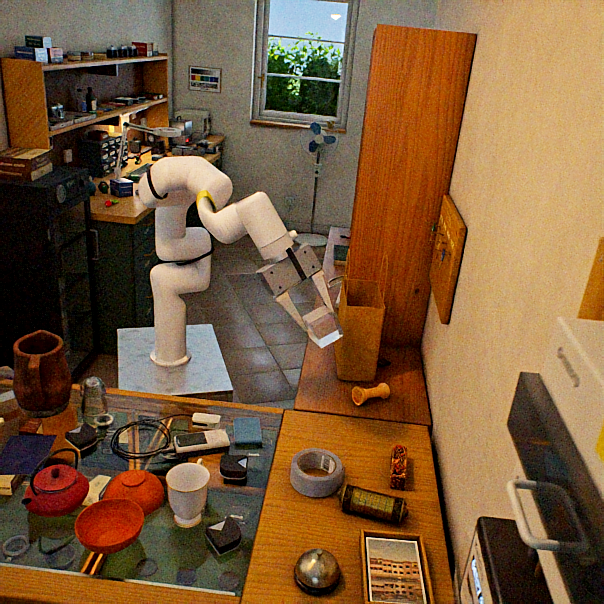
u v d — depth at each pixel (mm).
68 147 3673
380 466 1401
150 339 2001
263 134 5712
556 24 945
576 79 828
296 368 3595
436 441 1543
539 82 1001
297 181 5868
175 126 5004
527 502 612
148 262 3543
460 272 1484
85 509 1128
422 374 1850
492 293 1149
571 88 844
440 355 1627
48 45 3050
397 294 1939
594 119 748
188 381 1788
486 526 739
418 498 1314
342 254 2730
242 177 5892
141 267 3431
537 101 1000
